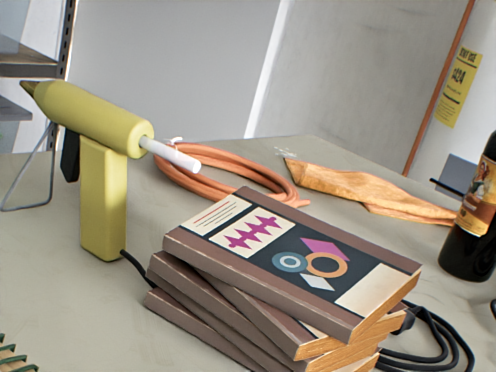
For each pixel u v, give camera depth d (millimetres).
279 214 638
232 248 597
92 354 567
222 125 2481
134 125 639
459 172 2801
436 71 3315
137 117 647
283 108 3865
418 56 3350
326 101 3697
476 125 2725
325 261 591
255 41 2321
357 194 1050
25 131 2901
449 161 2816
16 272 647
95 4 2716
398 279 577
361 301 554
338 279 573
